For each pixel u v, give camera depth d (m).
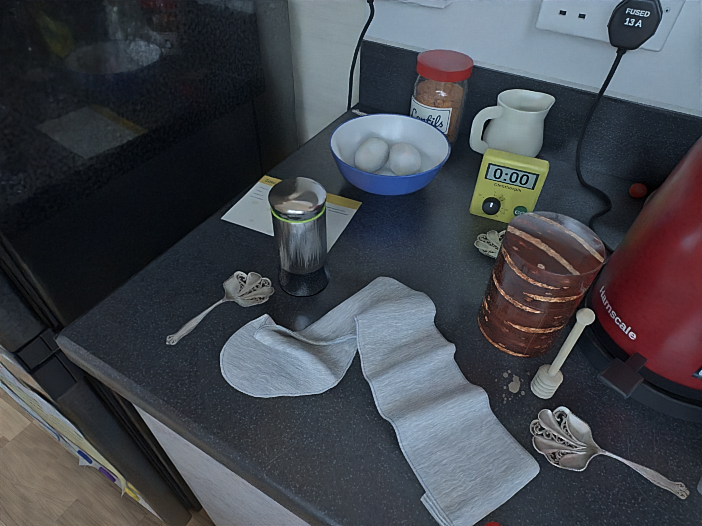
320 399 0.392
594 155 0.646
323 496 0.336
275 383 0.397
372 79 0.753
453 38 0.659
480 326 0.445
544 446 0.366
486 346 0.435
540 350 0.419
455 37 0.657
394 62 0.714
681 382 0.374
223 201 0.750
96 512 1.139
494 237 0.548
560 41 0.593
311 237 0.419
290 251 0.429
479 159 0.673
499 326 0.415
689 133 0.570
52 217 0.502
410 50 0.696
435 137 0.616
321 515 0.329
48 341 0.557
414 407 0.375
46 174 0.479
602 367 0.410
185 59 0.578
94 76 0.484
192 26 0.569
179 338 0.432
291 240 0.418
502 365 0.421
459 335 0.444
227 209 0.575
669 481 0.349
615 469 0.355
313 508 0.332
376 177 0.534
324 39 0.774
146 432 0.803
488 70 0.650
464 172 0.648
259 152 0.785
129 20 0.495
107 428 0.710
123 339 0.431
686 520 0.331
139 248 0.629
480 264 0.515
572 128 0.638
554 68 0.616
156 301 0.465
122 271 0.618
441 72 0.600
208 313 0.456
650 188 0.631
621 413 0.389
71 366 0.603
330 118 0.872
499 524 0.310
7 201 0.455
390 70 0.726
